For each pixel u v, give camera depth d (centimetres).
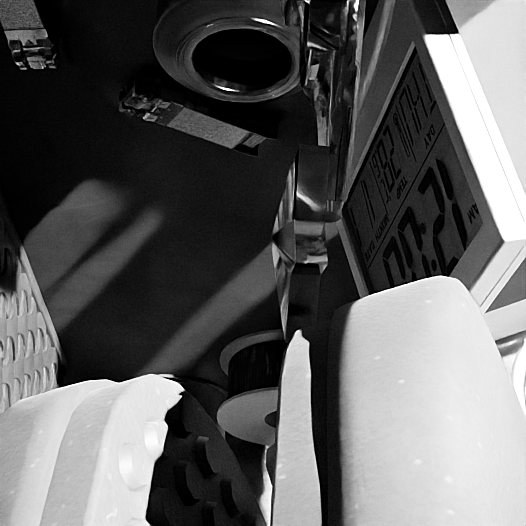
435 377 6.4
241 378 59.8
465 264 35.6
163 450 7.7
